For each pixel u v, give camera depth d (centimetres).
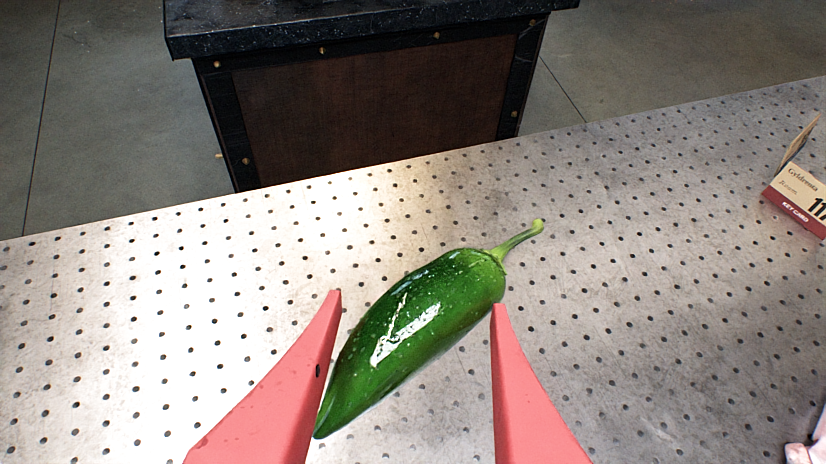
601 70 227.8
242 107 83.9
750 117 76.7
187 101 204.5
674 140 73.0
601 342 54.5
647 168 69.6
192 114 200.4
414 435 48.2
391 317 16.0
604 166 69.5
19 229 166.1
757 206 66.5
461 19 80.0
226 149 88.7
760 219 65.3
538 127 204.6
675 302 57.7
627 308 57.0
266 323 54.1
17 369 50.3
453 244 61.0
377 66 85.1
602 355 53.7
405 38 82.0
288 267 58.2
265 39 73.6
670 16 255.5
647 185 67.8
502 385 14.2
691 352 54.3
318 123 90.6
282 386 13.6
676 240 62.8
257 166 94.2
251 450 11.9
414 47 84.3
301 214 62.6
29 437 46.6
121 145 189.3
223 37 71.7
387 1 76.7
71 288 55.5
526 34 87.8
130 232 60.0
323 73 83.3
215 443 12.0
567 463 12.0
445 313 16.2
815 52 243.1
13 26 227.8
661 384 52.1
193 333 53.1
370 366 15.7
